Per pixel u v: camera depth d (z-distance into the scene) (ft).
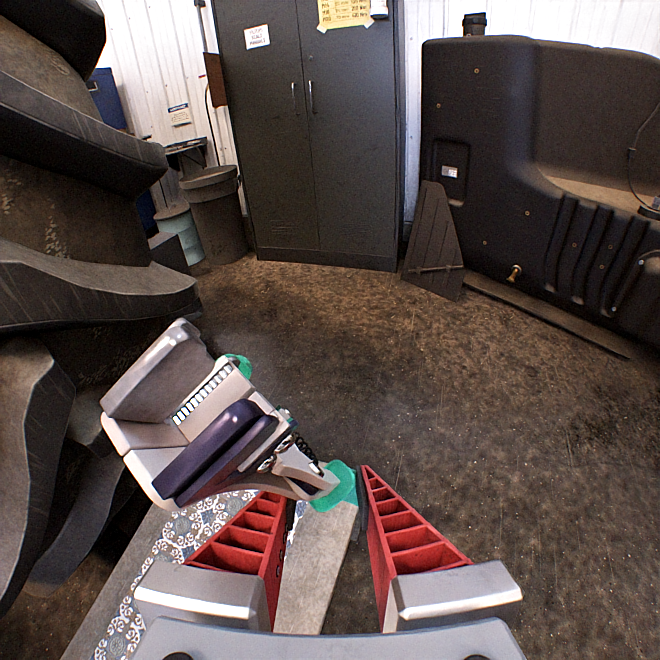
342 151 4.594
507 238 4.209
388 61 3.412
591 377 3.366
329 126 4.366
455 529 2.339
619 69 2.269
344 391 3.805
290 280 5.921
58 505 1.164
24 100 0.615
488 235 4.438
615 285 3.254
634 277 2.884
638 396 2.958
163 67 5.538
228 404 0.197
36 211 0.848
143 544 1.131
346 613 1.895
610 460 2.449
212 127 6.398
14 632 1.566
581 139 2.953
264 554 0.212
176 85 5.801
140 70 5.677
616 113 2.572
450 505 2.533
